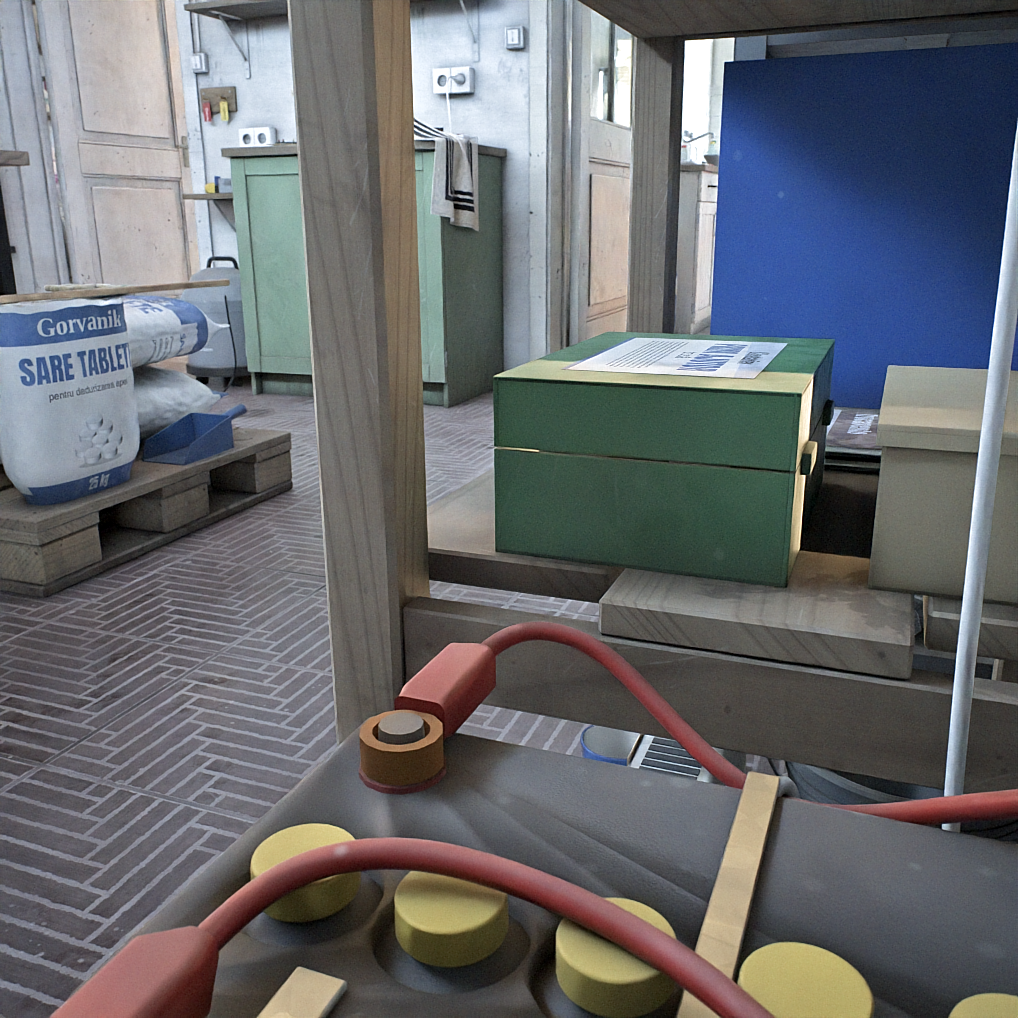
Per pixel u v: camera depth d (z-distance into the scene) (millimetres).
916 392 544
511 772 372
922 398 526
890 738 445
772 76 897
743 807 344
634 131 1008
